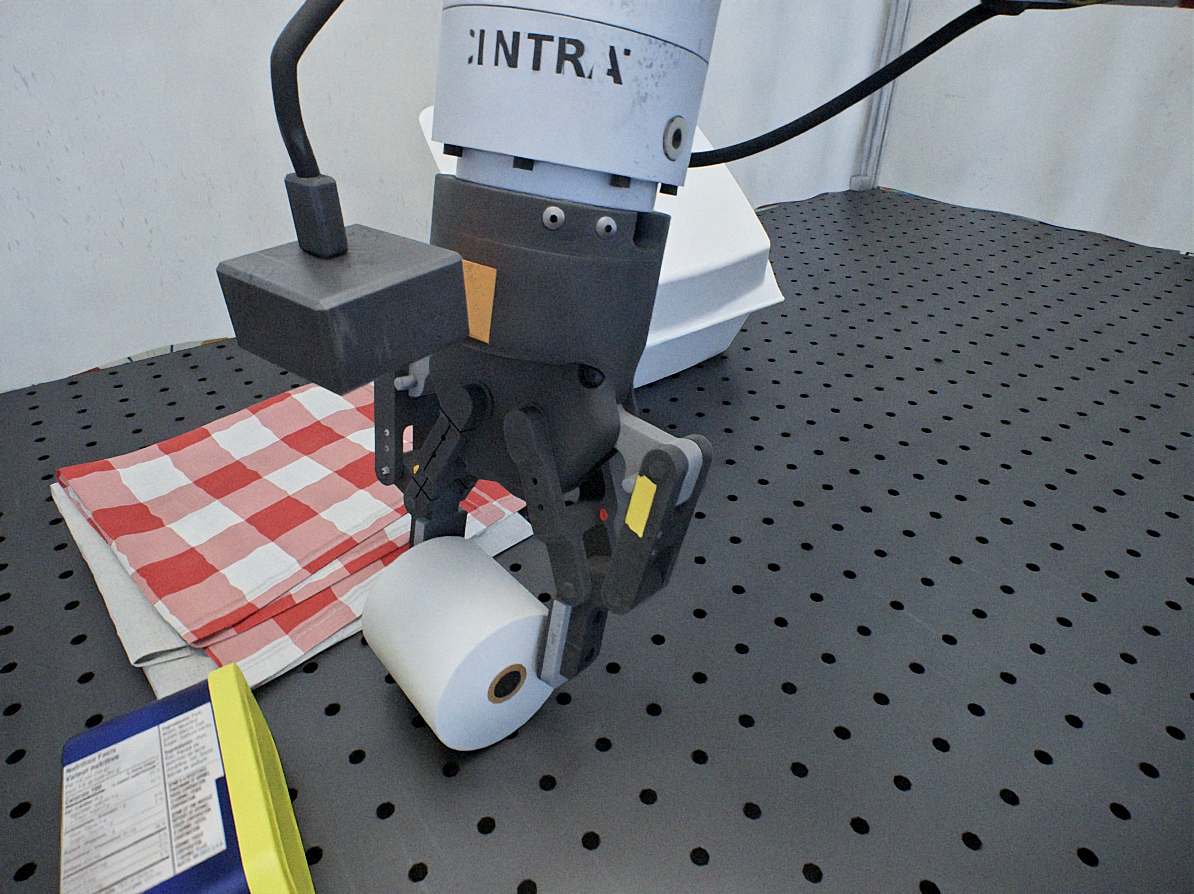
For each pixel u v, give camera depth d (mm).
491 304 203
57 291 502
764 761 262
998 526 376
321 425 430
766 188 920
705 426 462
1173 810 246
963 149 899
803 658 302
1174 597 332
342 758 264
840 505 391
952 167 918
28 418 473
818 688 289
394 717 278
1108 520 380
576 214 194
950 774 258
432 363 259
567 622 249
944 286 677
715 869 230
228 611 305
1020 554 357
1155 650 305
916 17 903
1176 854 234
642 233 215
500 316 204
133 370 532
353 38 547
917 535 370
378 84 570
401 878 228
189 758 207
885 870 230
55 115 467
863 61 908
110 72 473
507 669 252
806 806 248
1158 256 750
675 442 217
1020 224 852
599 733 272
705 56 200
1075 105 797
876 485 407
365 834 240
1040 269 716
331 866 231
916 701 284
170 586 312
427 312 171
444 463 256
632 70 182
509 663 252
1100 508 391
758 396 496
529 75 180
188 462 393
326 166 580
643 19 178
